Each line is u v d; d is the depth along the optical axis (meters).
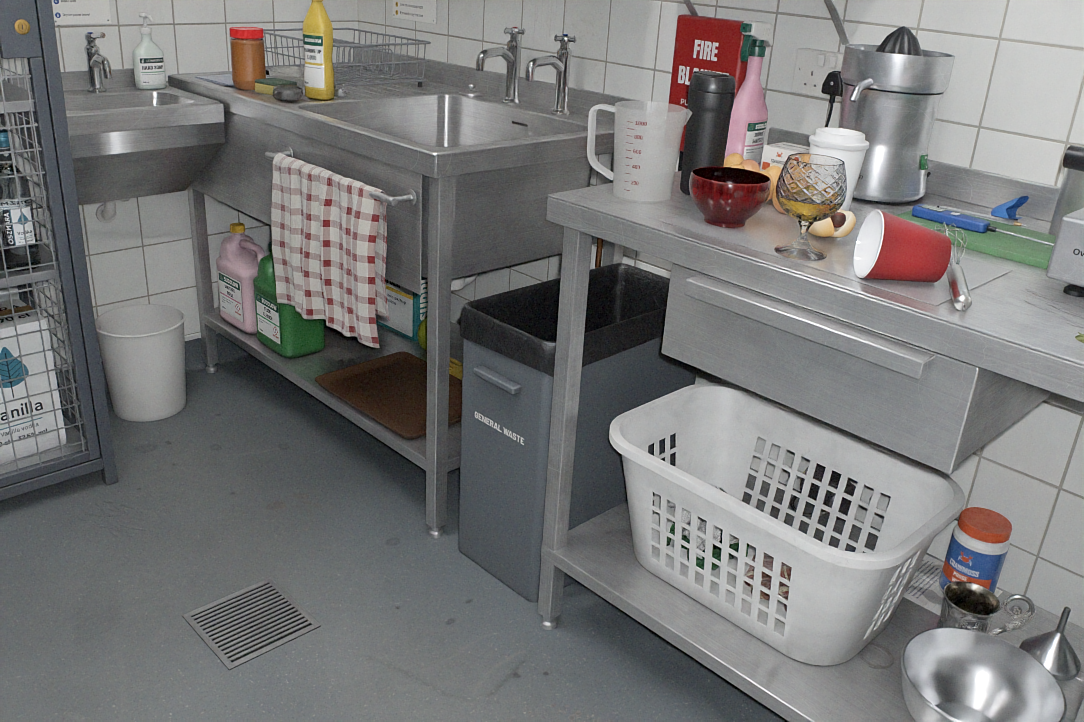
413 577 2.046
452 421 2.249
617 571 1.778
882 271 1.194
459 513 2.102
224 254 2.702
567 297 1.622
